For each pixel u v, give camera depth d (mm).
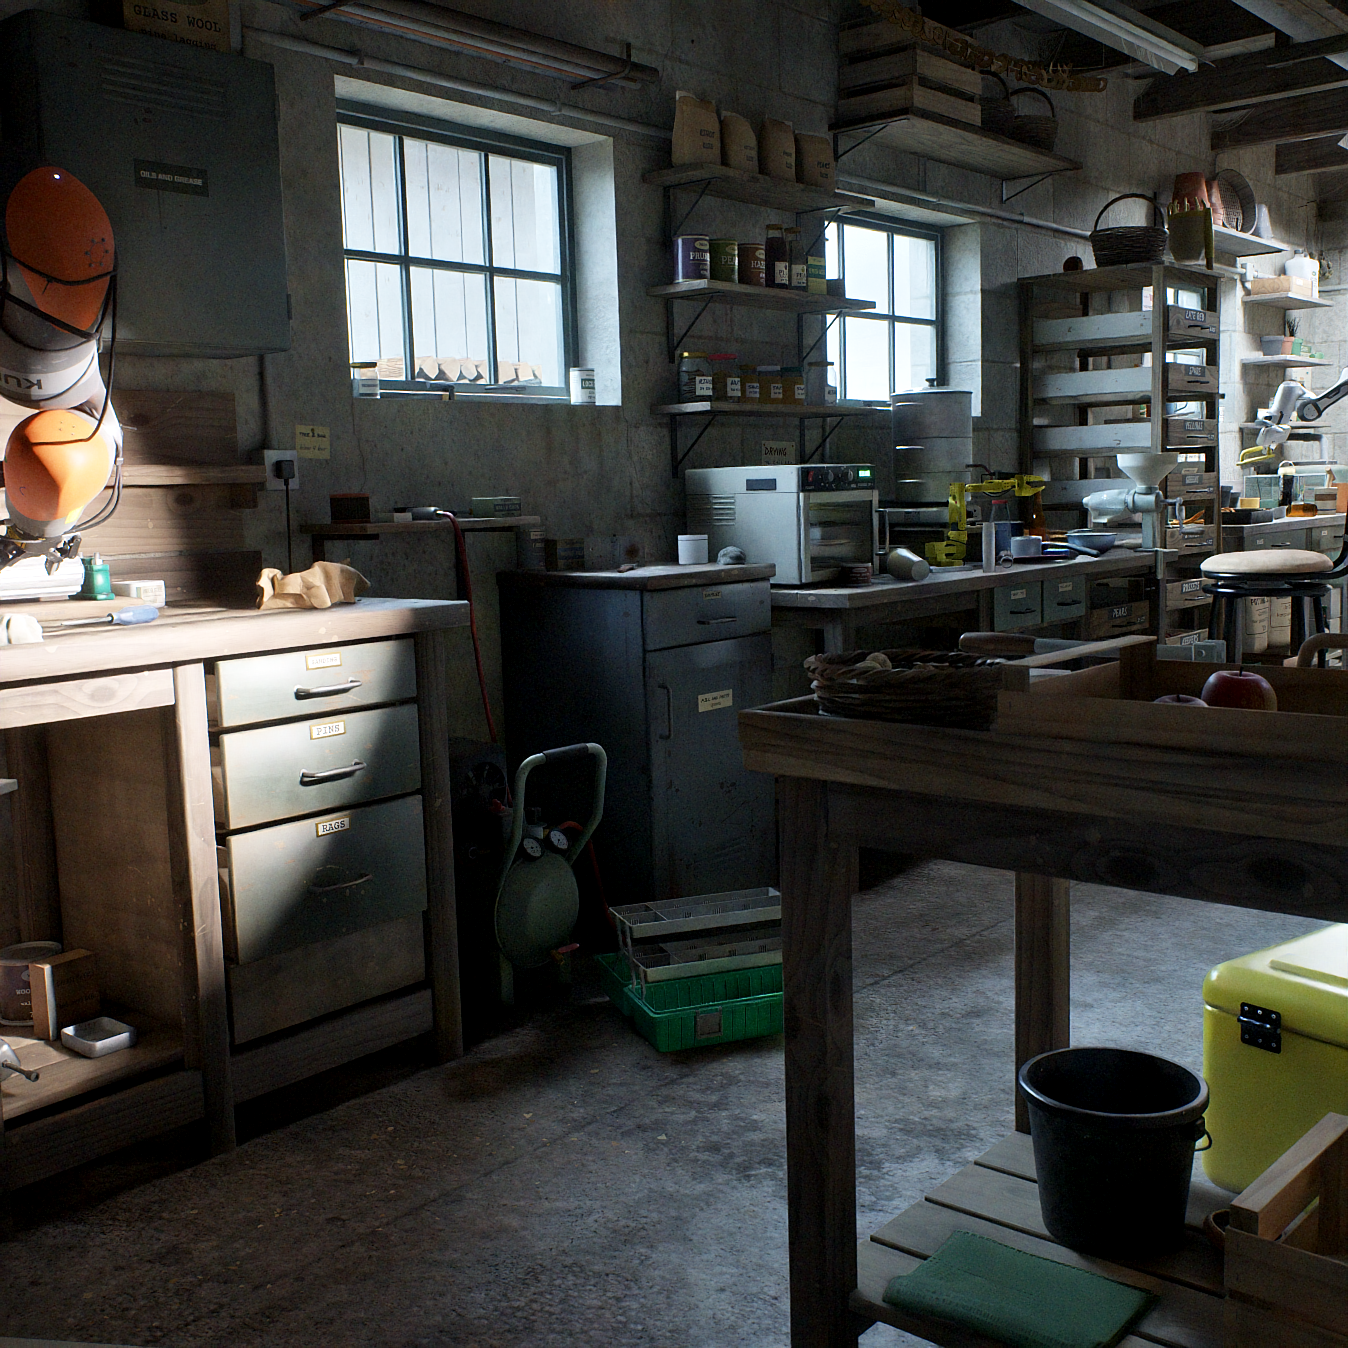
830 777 1589
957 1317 1653
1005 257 5624
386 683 2684
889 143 4901
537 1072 2810
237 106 2859
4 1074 2375
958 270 5545
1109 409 6379
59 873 2819
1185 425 5524
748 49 4394
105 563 2931
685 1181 2354
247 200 2887
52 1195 2372
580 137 3967
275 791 2518
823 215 4662
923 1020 3019
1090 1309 1681
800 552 3928
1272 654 6705
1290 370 8045
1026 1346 1603
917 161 5123
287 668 2523
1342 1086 2070
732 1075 2768
